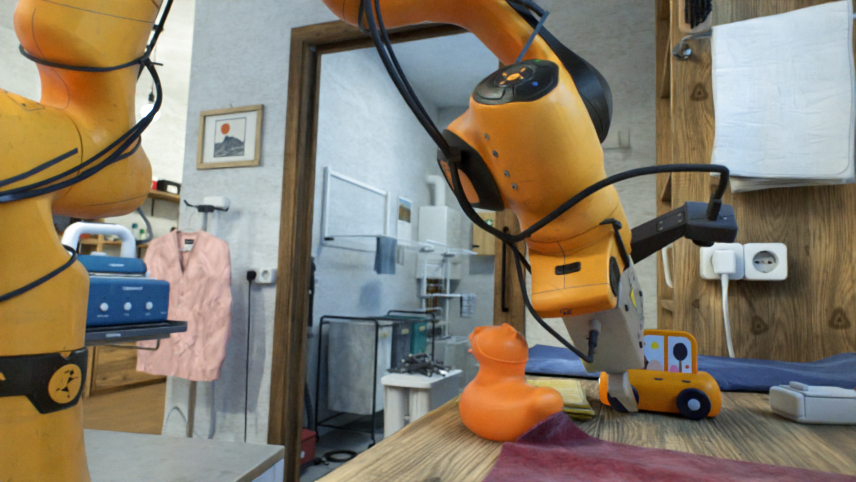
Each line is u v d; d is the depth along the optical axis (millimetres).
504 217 1935
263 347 2219
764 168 874
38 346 483
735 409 550
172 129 5404
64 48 490
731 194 956
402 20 530
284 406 2150
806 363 792
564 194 402
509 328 435
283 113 2298
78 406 526
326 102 3440
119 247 4840
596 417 497
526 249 1854
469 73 4537
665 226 427
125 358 4490
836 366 732
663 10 1559
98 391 4293
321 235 3381
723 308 897
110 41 508
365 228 3944
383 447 385
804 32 869
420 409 2015
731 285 942
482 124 403
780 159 862
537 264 438
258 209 2298
